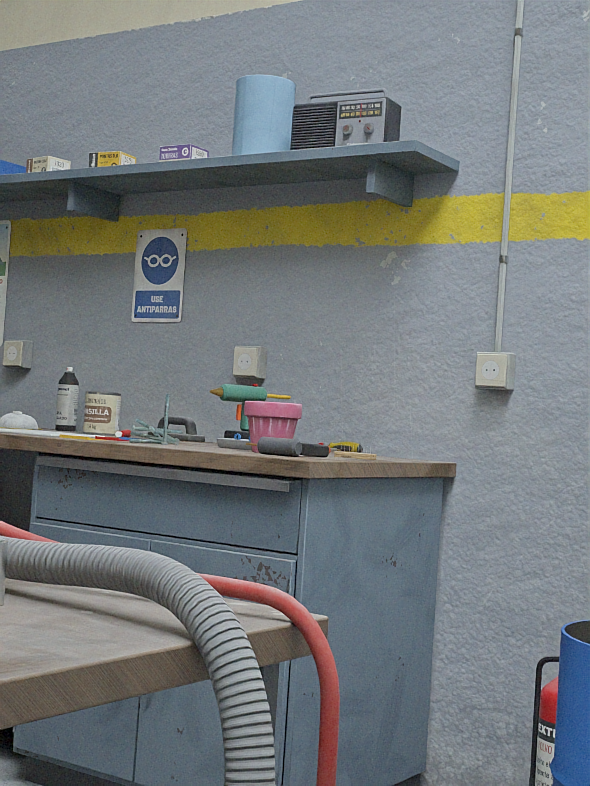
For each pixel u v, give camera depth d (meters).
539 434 3.077
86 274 4.007
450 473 3.167
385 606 2.945
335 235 3.459
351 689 2.825
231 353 3.648
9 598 0.966
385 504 2.923
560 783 2.427
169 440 3.080
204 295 3.719
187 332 3.750
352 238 3.426
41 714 0.714
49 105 4.146
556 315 3.069
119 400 3.650
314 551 2.664
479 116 3.221
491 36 3.215
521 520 3.093
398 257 3.338
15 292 4.193
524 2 3.166
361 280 3.402
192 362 3.732
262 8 3.651
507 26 3.190
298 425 3.496
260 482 2.672
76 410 3.851
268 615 0.964
